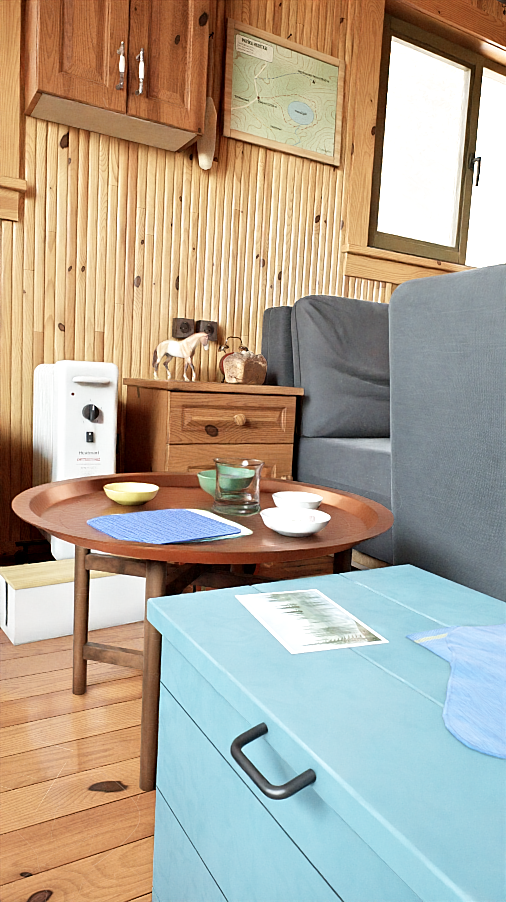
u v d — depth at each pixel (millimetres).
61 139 1923
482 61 2776
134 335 2114
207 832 573
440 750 416
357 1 2379
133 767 957
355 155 2438
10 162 1845
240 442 1904
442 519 1282
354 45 2396
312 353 2052
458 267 2739
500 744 422
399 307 1322
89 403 1627
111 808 864
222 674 514
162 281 2141
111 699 1152
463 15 2616
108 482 1250
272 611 647
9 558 1962
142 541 859
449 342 1203
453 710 464
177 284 2167
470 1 2649
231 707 530
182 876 625
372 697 481
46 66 1695
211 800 565
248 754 505
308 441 2032
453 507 1248
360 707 465
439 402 1247
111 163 2006
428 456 1298
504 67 2907
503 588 1154
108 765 958
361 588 738
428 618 654
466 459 1200
